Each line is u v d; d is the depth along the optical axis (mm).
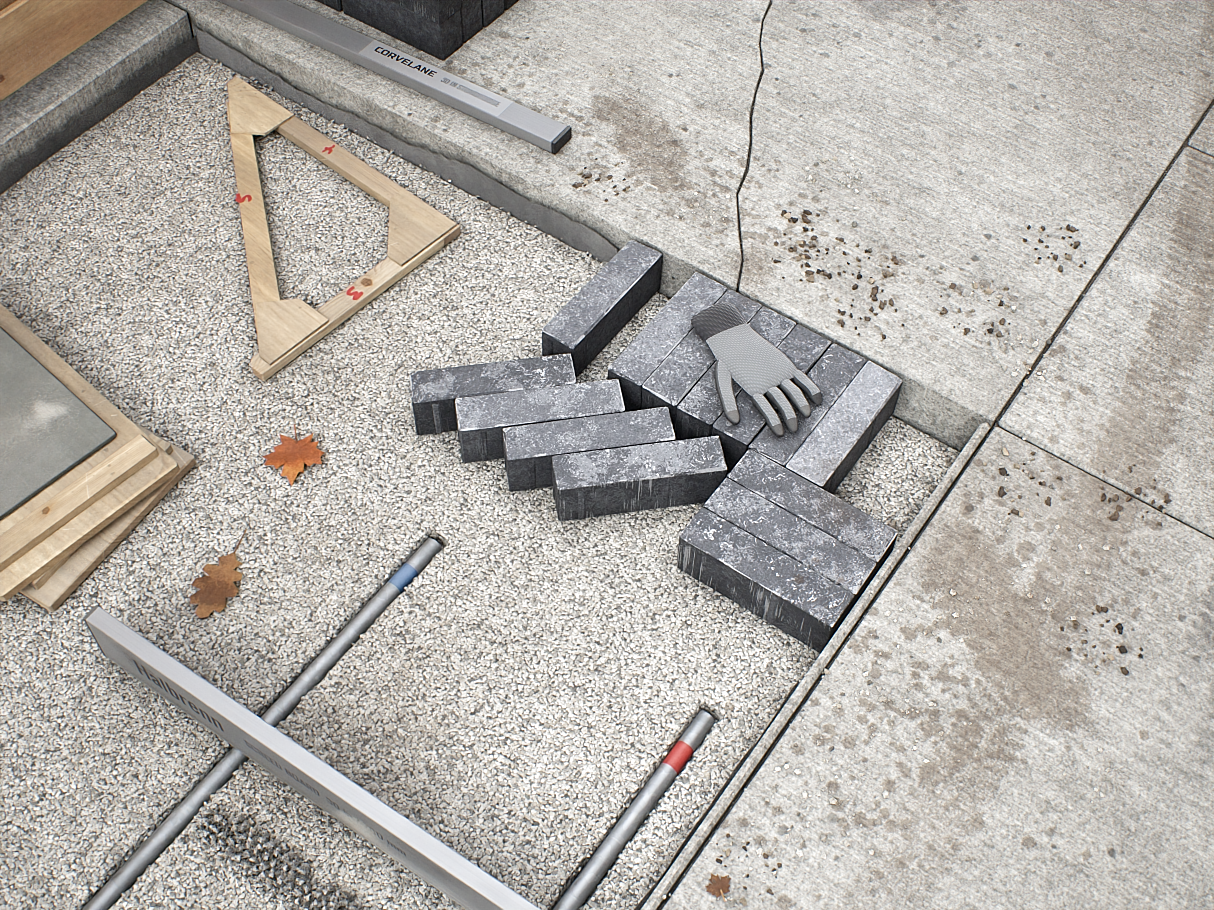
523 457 2001
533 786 1800
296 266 2324
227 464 2087
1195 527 1955
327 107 2526
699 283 2203
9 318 2171
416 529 2026
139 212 2392
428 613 1944
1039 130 2432
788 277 2216
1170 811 1704
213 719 1775
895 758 1740
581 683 1887
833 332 2150
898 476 2095
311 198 2417
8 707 1849
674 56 2528
